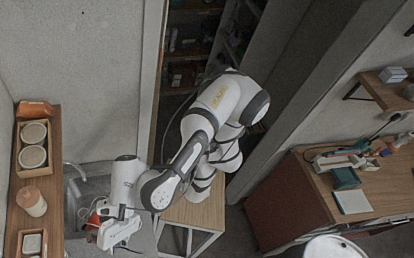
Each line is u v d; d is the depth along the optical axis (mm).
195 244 2080
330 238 1360
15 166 815
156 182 575
